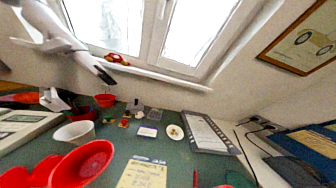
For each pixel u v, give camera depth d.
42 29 0.182
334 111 0.381
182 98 0.542
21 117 0.238
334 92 0.395
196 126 0.484
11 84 0.421
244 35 0.344
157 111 0.527
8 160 0.181
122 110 0.460
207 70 0.472
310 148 0.374
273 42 0.309
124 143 0.285
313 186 0.261
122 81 0.447
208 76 0.499
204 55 0.430
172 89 0.487
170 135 0.366
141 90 0.493
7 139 0.193
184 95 0.523
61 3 0.309
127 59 0.446
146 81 0.447
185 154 0.306
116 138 0.294
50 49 0.187
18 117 0.236
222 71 0.405
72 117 0.261
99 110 0.410
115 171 0.210
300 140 0.413
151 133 0.346
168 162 0.264
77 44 0.222
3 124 0.214
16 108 0.286
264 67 0.390
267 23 0.279
